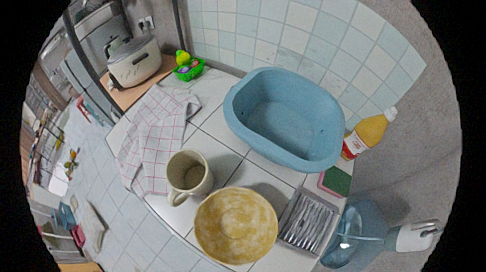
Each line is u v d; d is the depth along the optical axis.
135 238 0.776
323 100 0.304
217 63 0.494
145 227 0.848
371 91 0.228
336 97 0.322
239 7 0.253
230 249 0.213
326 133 0.285
